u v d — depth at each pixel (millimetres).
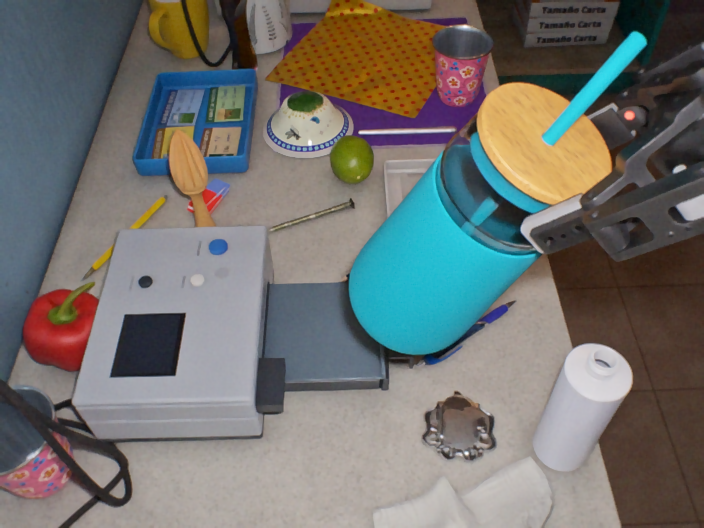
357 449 630
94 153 918
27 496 586
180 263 671
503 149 328
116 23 1056
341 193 854
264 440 638
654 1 1991
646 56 2072
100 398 574
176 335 613
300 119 888
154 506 600
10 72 718
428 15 1127
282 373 610
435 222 374
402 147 908
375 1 1114
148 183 876
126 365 593
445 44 941
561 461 592
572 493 597
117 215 839
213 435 624
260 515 592
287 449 632
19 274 726
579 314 1642
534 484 600
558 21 2122
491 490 599
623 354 1565
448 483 586
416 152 901
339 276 766
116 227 826
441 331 437
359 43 1073
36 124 776
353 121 946
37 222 772
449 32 931
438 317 422
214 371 590
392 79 1007
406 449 629
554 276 1721
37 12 785
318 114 891
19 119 736
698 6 2561
